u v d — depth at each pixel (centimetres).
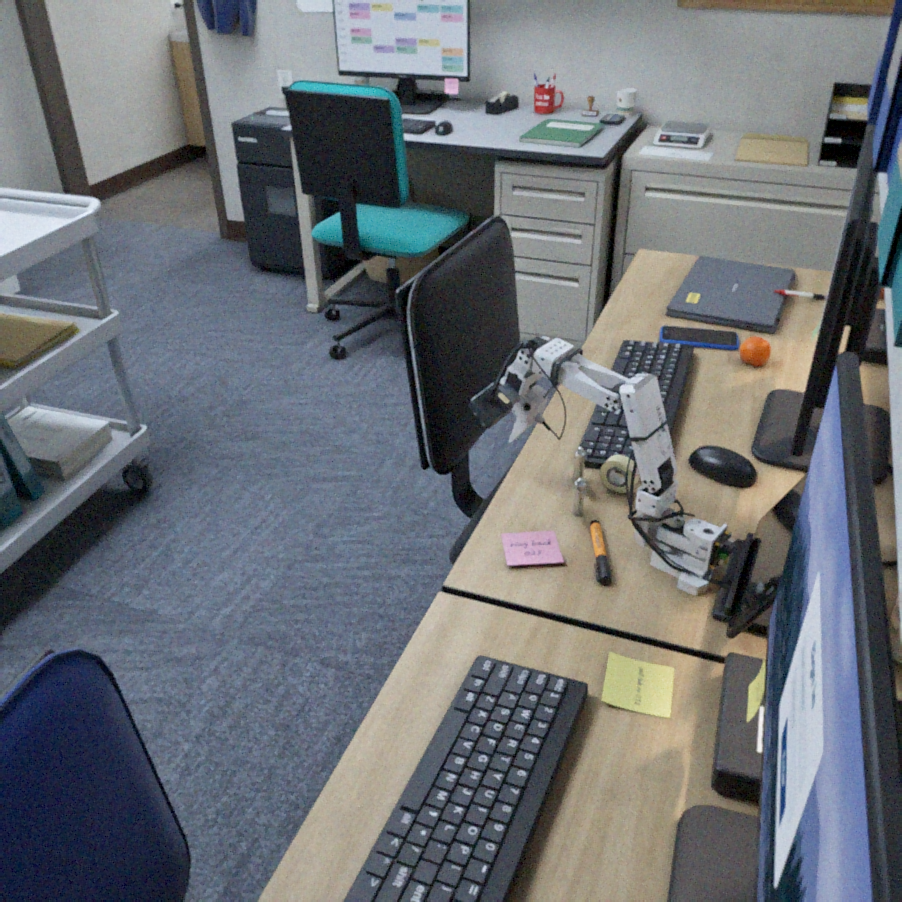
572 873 81.5
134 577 228.0
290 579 226.6
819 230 290.3
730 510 127.1
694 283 191.3
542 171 299.9
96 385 314.3
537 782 87.3
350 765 91.7
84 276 400.2
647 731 94.8
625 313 183.6
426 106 342.3
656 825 85.4
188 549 237.2
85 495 228.6
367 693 194.8
